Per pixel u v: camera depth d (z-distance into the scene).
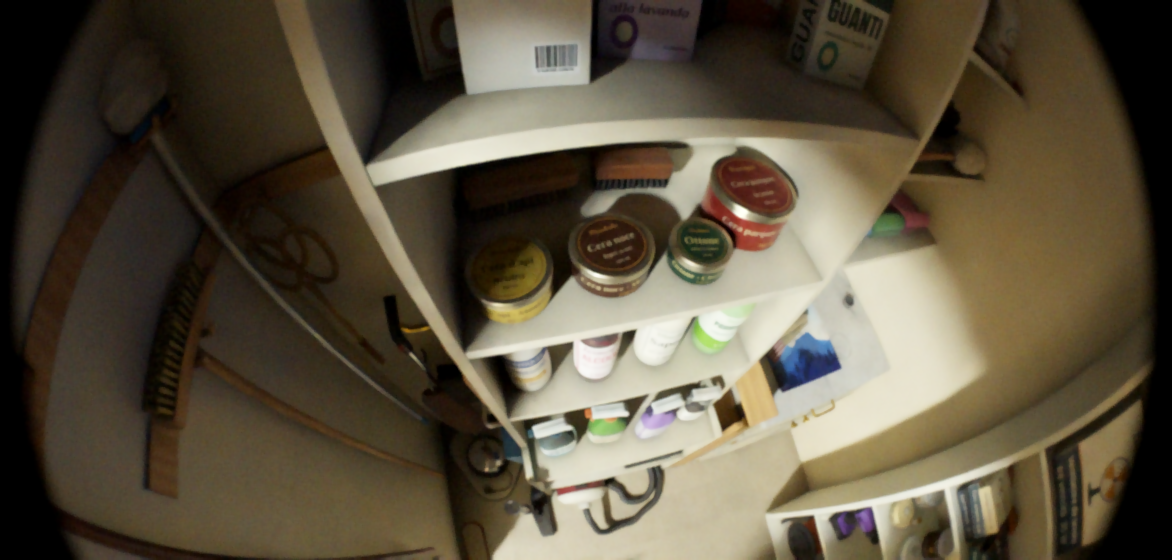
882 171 0.344
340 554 0.605
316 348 0.801
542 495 1.571
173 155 0.258
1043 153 0.303
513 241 0.470
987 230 0.570
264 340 0.584
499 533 1.487
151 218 0.270
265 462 0.485
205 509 0.279
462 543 1.446
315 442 0.689
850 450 1.268
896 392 1.012
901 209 0.765
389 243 0.263
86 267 0.128
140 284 0.247
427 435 1.526
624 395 0.740
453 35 0.239
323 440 0.727
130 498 0.131
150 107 0.173
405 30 0.290
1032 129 0.316
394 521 0.951
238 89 0.333
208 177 0.415
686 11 0.242
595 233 0.479
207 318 0.411
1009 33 0.225
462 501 1.560
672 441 1.010
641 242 0.473
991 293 0.581
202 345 0.388
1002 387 0.531
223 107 0.340
